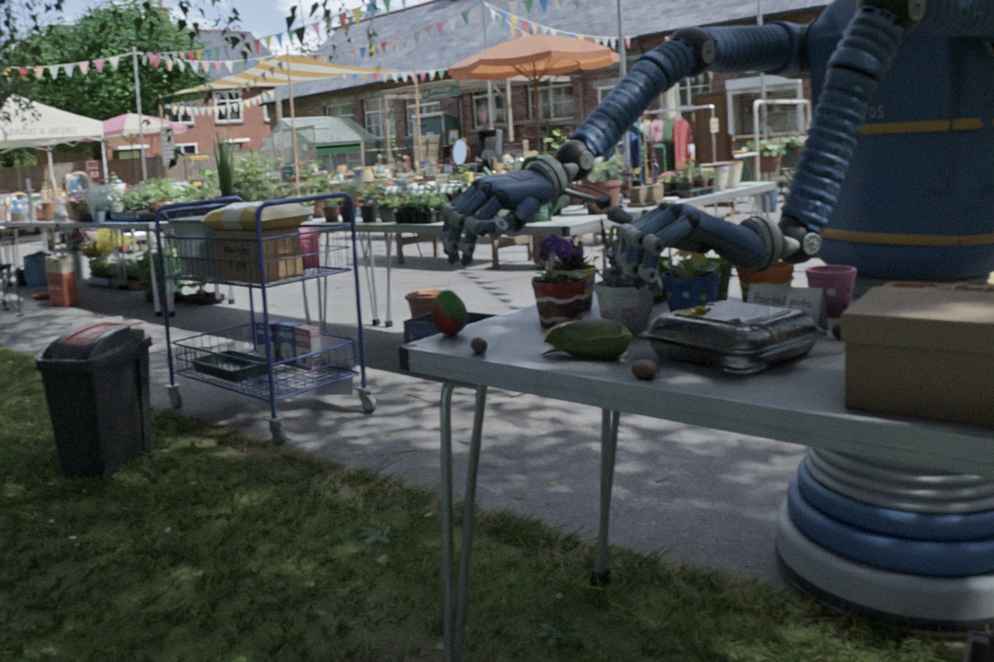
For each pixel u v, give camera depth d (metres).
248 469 2.972
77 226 7.263
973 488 1.583
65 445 2.979
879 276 1.682
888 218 1.651
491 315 4.341
